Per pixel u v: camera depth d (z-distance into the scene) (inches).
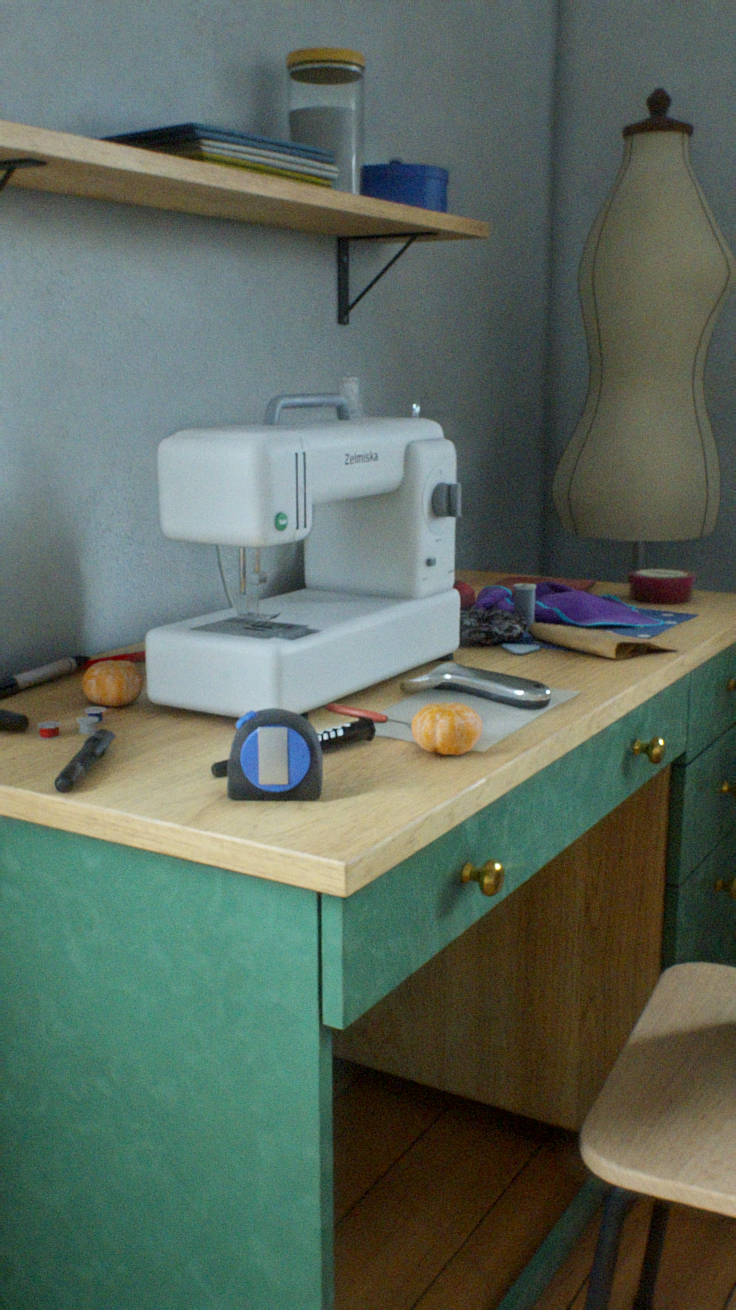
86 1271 43.80
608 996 66.88
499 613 62.32
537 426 100.40
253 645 46.14
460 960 71.17
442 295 84.82
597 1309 42.29
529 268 95.89
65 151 45.34
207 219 63.36
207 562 66.45
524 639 61.91
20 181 51.06
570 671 55.60
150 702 50.52
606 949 66.41
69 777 39.68
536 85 93.41
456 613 57.33
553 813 48.13
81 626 58.94
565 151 96.88
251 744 38.53
